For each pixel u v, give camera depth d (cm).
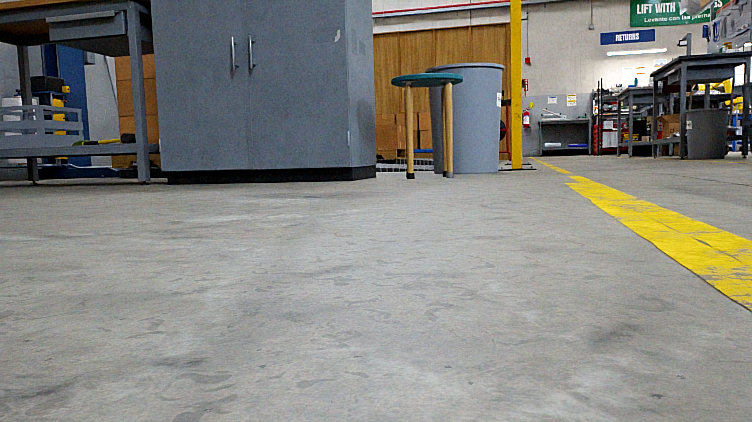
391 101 943.9
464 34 905.3
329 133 245.0
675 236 64.3
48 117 470.1
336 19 239.4
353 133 248.7
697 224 73.9
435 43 917.5
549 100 1410.1
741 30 510.2
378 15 1475.9
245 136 254.6
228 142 256.8
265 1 246.2
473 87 292.4
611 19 1358.8
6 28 316.5
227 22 251.4
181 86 259.8
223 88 254.9
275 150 251.7
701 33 1316.0
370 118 277.0
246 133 254.3
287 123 249.2
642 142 746.3
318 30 241.7
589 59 1379.1
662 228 71.1
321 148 246.5
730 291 39.1
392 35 933.0
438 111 302.2
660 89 731.5
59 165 476.1
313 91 244.9
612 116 1312.6
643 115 989.9
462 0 1437.2
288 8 244.0
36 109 294.7
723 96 710.4
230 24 251.1
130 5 264.2
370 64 277.7
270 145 252.1
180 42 257.8
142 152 270.3
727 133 513.8
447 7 1434.1
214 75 255.3
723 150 479.4
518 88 332.0
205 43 254.9
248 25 249.1
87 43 282.0
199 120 259.3
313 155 247.7
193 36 255.9
